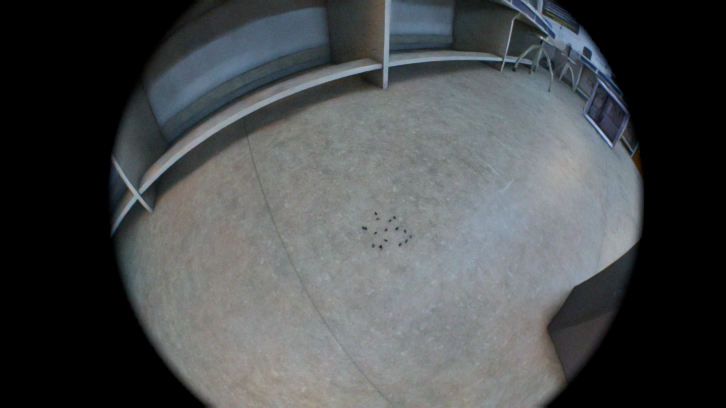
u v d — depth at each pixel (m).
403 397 0.237
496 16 0.861
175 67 0.453
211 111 0.806
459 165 0.551
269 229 0.432
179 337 0.229
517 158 0.584
